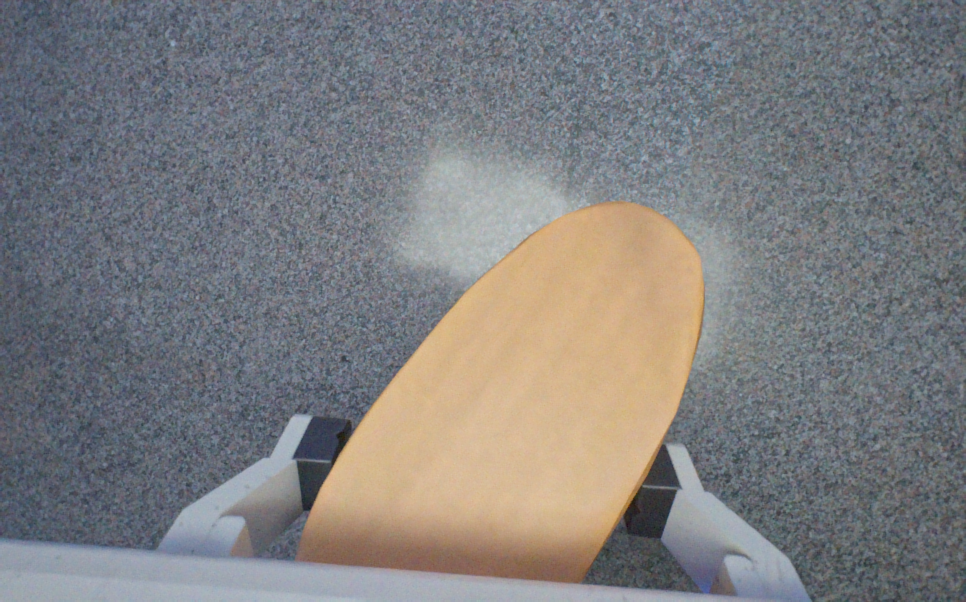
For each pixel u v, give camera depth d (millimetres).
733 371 352
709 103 348
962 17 326
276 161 392
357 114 382
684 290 126
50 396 426
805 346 345
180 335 408
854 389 342
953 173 330
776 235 345
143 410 415
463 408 122
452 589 87
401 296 382
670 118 352
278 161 392
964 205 329
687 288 126
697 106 349
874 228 337
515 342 126
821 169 340
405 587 87
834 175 339
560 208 364
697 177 351
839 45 336
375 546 115
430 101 374
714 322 352
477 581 89
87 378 421
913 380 337
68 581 84
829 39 337
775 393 349
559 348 124
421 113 375
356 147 383
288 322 395
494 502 115
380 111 380
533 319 127
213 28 395
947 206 331
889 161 334
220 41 395
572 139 361
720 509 115
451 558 112
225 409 405
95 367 419
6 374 431
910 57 331
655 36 351
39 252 423
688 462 127
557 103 362
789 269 345
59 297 422
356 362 389
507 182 369
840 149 338
